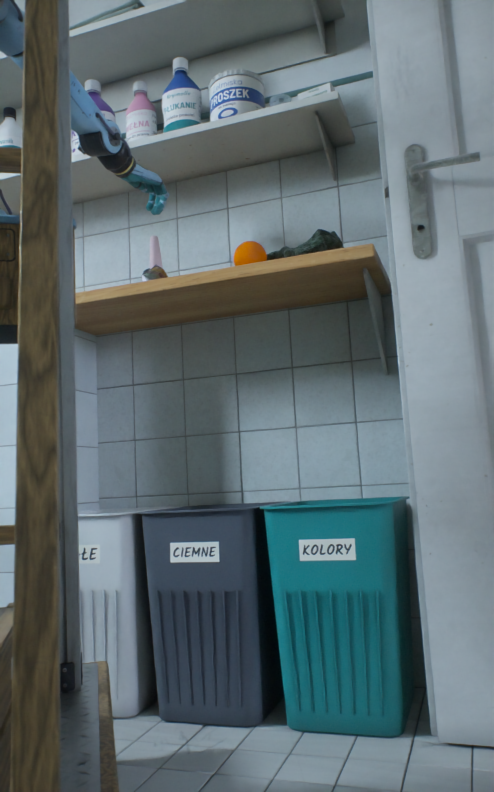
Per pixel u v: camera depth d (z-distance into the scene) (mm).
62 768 733
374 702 1219
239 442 1702
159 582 1379
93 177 1801
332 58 1757
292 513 1299
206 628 1337
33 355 615
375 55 1390
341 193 1693
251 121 1567
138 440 1798
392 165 1318
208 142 1652
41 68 718
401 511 1387
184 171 1796
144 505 1765
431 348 1247
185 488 1733
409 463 1264
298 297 1603
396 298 1311
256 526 1350
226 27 1765
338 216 1688
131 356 1836
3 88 1973
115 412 1830
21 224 655
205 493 1715
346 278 1472
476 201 1250
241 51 1841
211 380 1747
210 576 1343
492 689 1139
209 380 1749
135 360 1830
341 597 1254
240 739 1240
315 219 1708
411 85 1324
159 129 1897
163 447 1768
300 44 1784
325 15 1740
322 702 1249
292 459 1648
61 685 1009
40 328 624
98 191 1887
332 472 1611
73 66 1890
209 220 1809
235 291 1524
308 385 1658
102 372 1860
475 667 1153
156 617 1375
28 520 567
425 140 1300
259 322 1723
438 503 1208
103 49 1824
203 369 1759
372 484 1578
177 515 1378
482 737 1135
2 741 634
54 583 556
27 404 599
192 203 1833
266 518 1325
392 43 1349
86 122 1385
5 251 1031
